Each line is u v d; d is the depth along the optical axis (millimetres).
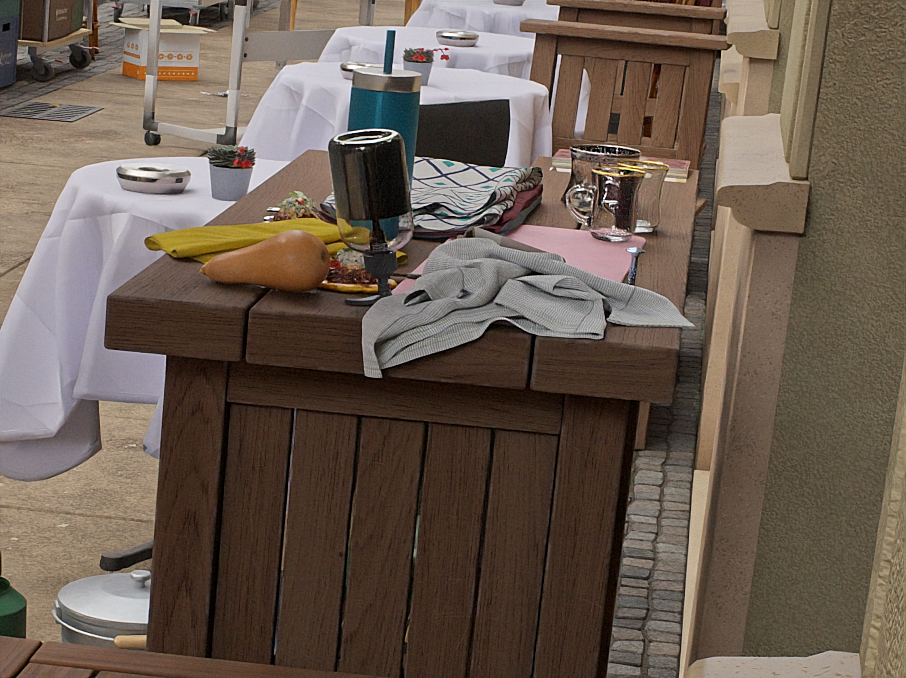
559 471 2376
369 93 2597
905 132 2714
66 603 3395
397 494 2419
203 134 8965
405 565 2437
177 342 2291
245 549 2451
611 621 3318
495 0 8349
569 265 2365
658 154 6132
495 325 2281
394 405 2383
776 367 2797
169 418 2406
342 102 5549
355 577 2446
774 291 2775
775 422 2812
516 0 8330
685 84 7196
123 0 13694
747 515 2845
